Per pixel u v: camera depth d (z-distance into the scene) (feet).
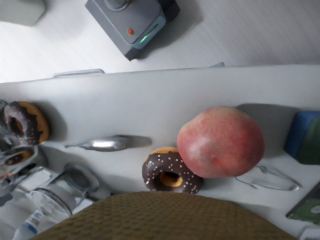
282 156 0.564
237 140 0.338
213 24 2.732
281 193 0.634
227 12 2.596
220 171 0.376
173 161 0.565
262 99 0.502
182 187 0.610
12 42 4.121
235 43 2.766
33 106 0.762
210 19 2.711
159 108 0.617
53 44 3.778
